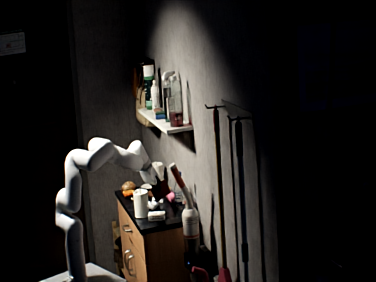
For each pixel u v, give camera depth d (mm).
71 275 3531
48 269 5062
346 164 2775
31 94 4848
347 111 2719
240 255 3212
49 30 4824
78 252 3509
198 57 3512
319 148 2729
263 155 2789
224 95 3182
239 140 2867
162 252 3782
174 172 3538
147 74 4293
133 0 4894
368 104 2742
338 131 2742
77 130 4965
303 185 2732
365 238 2854
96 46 4927
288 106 2665
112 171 5091
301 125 2692
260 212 2894
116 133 5059
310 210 2757
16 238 4962
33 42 4800
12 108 4824
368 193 2825
